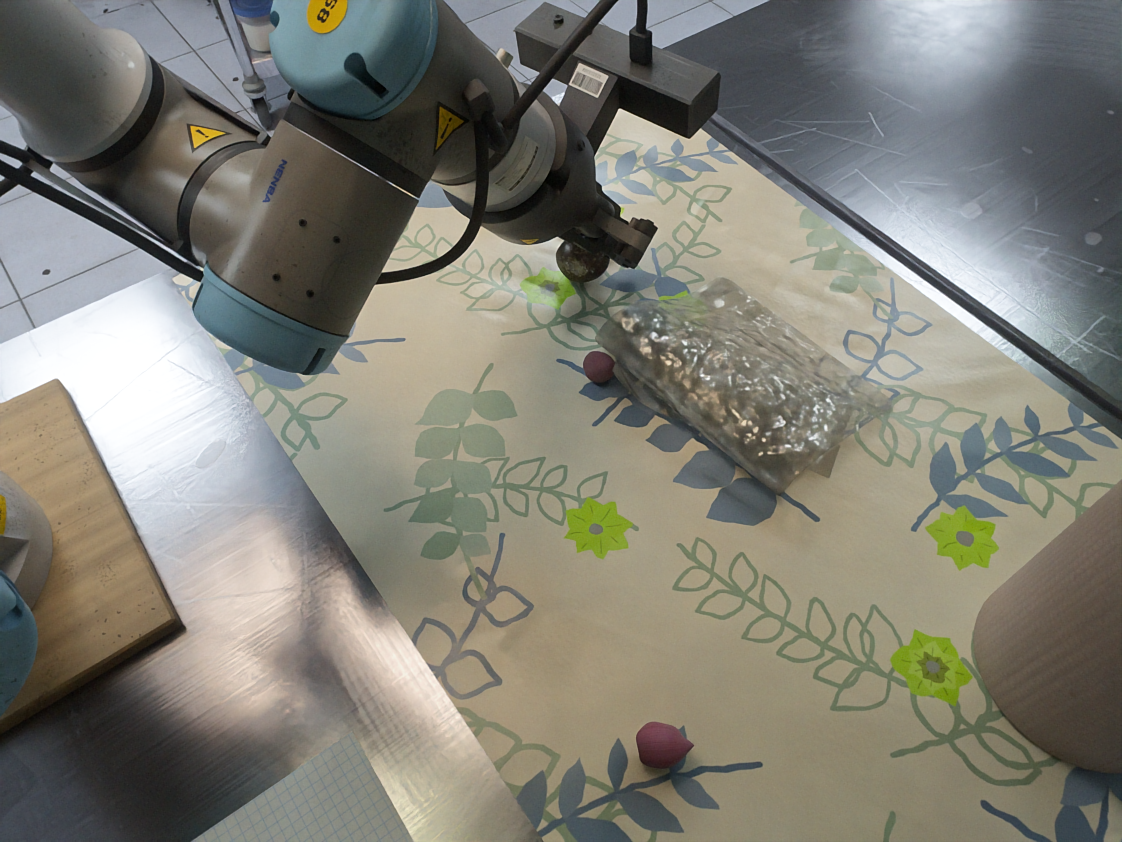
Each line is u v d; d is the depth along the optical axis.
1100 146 0.667
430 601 0.442
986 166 0.652
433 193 0.629
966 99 0.703
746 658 0.425
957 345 0.546
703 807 0.385
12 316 1.706
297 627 0.434
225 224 0.324
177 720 0.407
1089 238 0.606
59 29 0.302
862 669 0.422
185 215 0.335
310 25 0.295
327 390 0.522
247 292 0.320
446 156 0.351
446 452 0.496
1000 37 0.757
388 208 0.328
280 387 0.523
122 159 0.341
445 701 0.413
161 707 0.410
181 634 0.432
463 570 0.452
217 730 0.404
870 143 0.668
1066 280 0.581
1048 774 0.393
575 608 0.440
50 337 0.547
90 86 0.319
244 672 0.420
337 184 0.314
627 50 0.455
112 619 0.425
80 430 0.491
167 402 0.517
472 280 0.577
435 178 0.375
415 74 0.300
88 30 0.317
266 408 0.514
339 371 0.531
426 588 0.446
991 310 0.565
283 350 0.329
